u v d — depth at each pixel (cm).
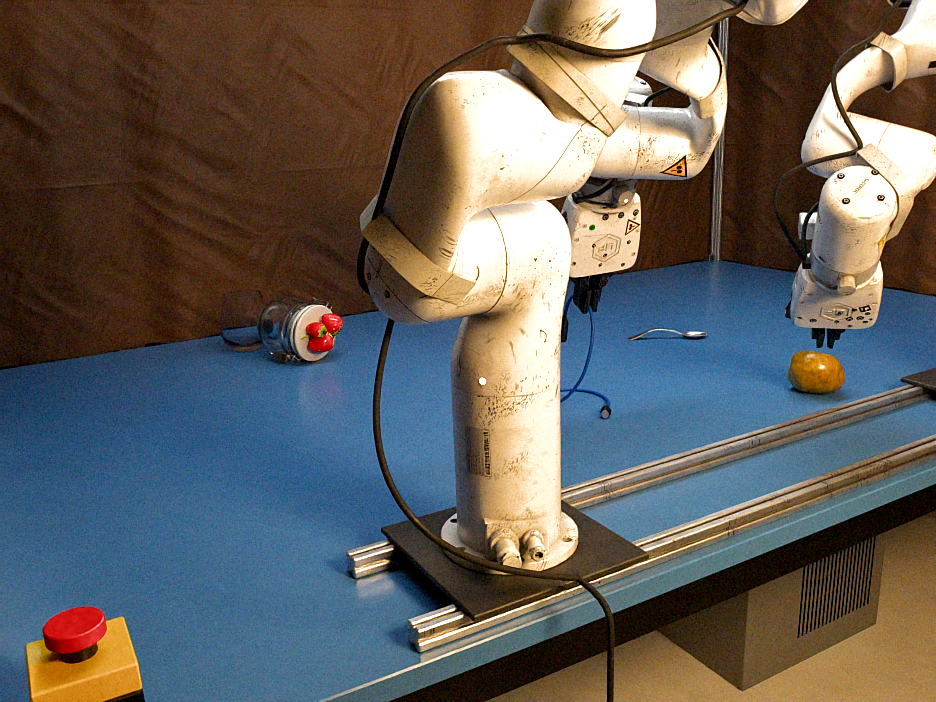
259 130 164.8
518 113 55.3
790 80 203.5
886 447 100.8
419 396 126.4
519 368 67.8
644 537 77.7
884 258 188.7
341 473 99.6
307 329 142.8
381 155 179.4
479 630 67.8
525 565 70.8
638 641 147.0
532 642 69.3
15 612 72.7
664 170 86.8
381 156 179.4
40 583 77.4
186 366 147.2
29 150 145.5
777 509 84.2
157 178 157.1
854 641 144.2
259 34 161.1
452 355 71.7
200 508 91.8
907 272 185.8
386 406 122.5
